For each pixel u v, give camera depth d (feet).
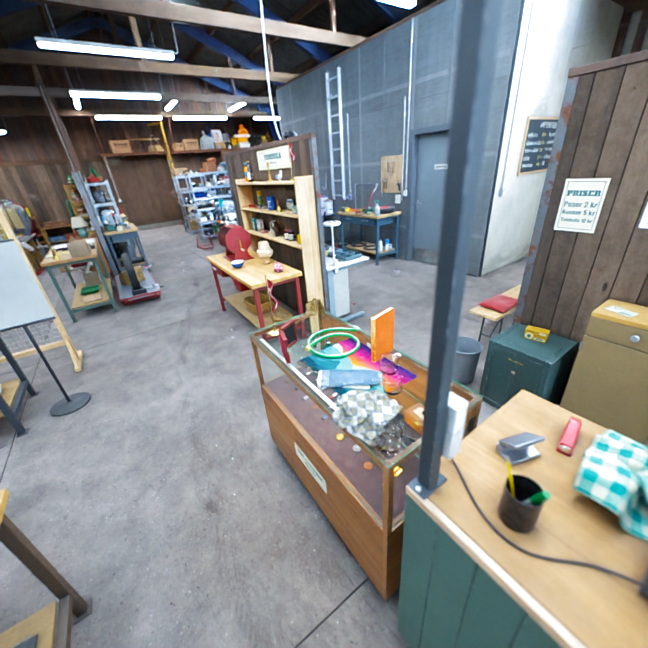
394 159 17.467
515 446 2.783
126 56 34.208
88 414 8.524
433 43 13.810
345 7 21.490
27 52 17.187
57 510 6.048
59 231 35.899
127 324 13.750
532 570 2.151
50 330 13.810
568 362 6.836
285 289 13.815
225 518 5.653
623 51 15.574
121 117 26.613
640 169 5.193
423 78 14.687
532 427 3.252
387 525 3.403
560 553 2.228
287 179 10.657
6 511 6.112
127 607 4.580
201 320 13.525
